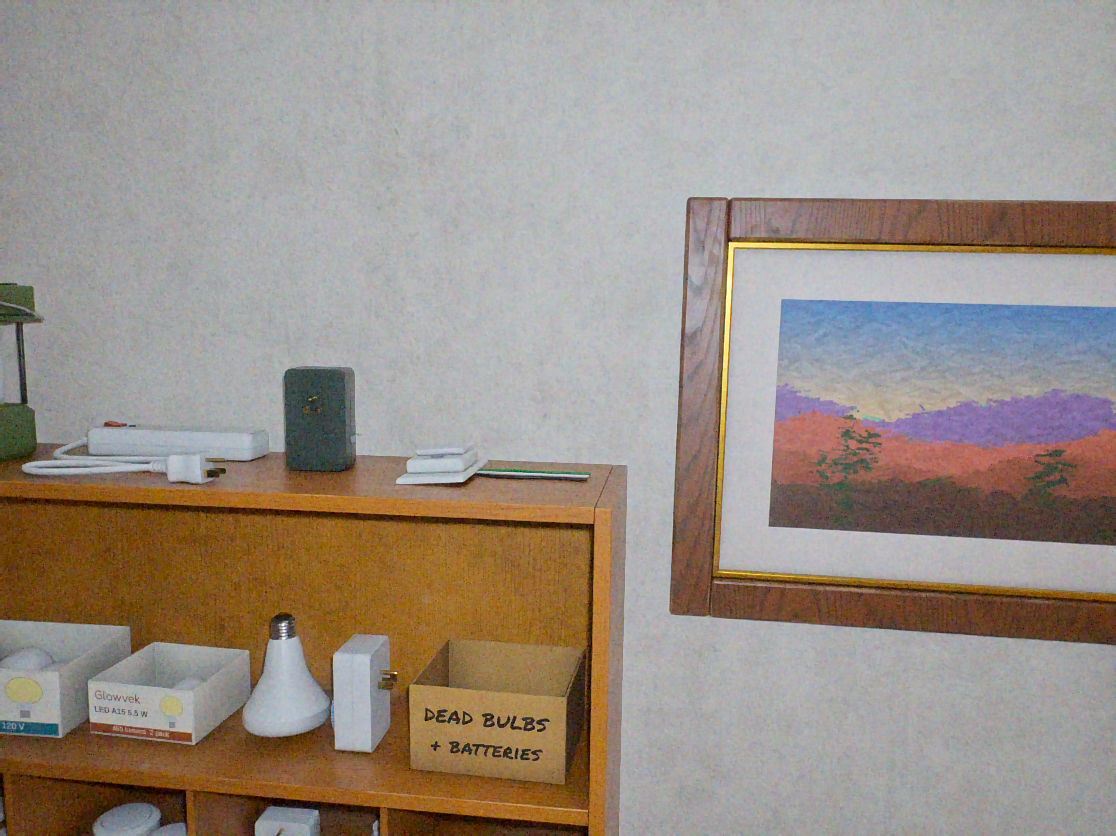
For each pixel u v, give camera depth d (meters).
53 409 1.104
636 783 1.067
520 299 1.010
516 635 1.044
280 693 0.951
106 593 1.107
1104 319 0.918
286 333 1.051
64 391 1.099
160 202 1.050
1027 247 0.912
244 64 1.016
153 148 1.043
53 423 1.106
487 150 0.993
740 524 0.996
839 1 0.925
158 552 1.090
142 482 0.872
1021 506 0.953
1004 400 0.941
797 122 0.946
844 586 0.980
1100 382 0.927
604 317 1.000
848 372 0.959
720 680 1.037
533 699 0.871
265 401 1.066
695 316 0.958
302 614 1.076
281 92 1.014
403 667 1.068
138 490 0.852
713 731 1.046
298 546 1.065
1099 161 0.913
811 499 0.982
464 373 1.029
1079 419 0.934
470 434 1.038
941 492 0.962
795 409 0.971
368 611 1.064
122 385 1.087
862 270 0.944
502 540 1.031
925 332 0.943
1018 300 0.927
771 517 0.990
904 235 0.919
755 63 0.944
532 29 0.969
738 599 0.992
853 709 1.021
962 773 1.014
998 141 0.923
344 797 0.866
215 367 1.068
